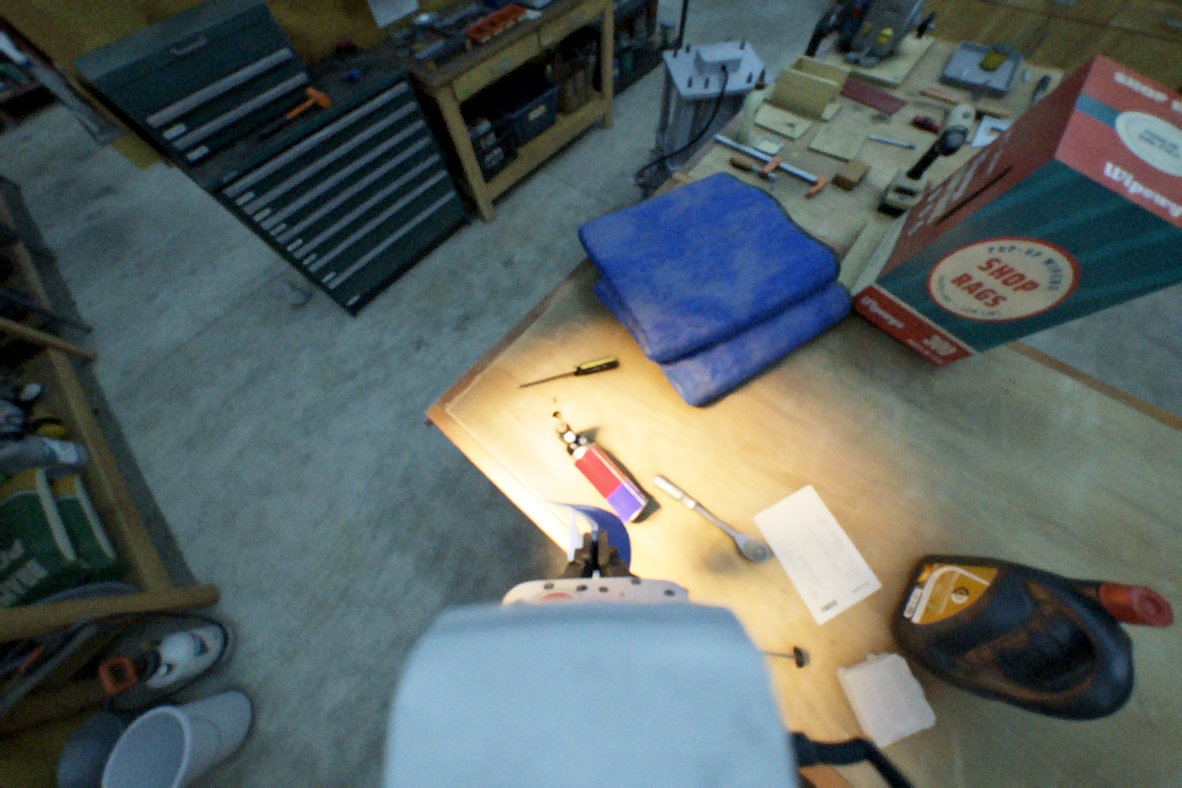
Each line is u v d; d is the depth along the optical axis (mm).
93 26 1211
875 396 788
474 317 2125
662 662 54
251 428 1909
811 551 665
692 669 53
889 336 850
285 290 2248
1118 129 504
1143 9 1726
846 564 652
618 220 934
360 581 1544
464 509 1650
